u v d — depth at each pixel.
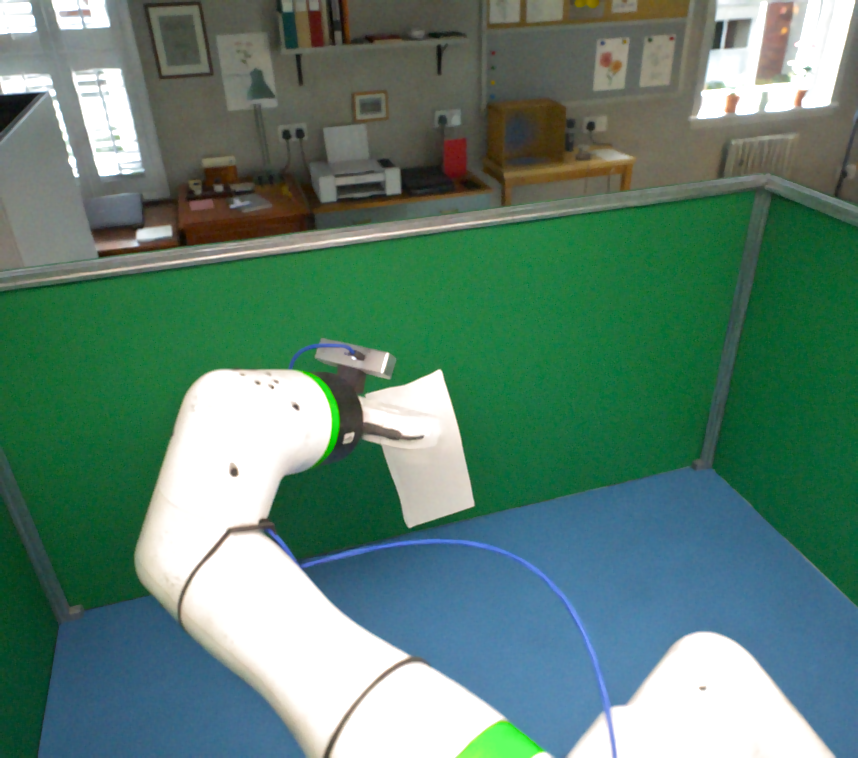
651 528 1.393
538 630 1.195
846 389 1.157
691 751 0.470
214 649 0.590
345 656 0.536
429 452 0.944
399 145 4.043
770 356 1.311
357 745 0.485
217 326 1.072
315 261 1.067
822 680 1.103
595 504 1.456
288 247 1.026
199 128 3.703
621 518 1.419
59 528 1.161
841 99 4.727
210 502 0.617
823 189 5.052
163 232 3.319
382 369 0.788
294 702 0.531
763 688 0.528
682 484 1.502
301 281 1.076
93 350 1.033
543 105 3.945
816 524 1.276
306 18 3.405
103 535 1.193
